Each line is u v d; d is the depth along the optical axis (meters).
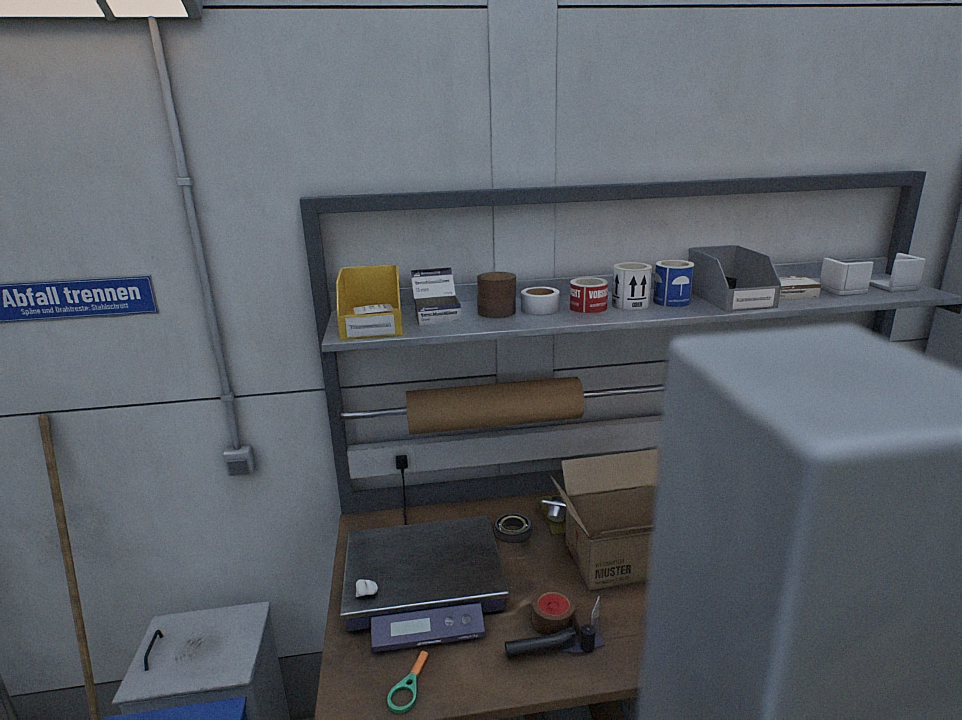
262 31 1.496
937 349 2.042
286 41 1.511
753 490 0.081
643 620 1.491
